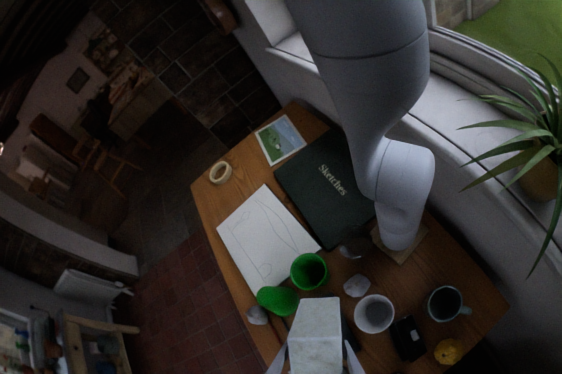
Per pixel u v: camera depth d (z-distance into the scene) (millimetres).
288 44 719
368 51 113
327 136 756
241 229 737
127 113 2455
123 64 4233
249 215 750
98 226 2874
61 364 777
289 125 887
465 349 316
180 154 2580
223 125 1386
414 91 139
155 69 977
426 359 352
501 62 241
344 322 471
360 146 226
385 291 481
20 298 965
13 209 968
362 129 189
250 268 656
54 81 3516
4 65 1125
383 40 105
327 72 149
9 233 889
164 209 2233
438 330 375
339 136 734
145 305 1738
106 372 1145
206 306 1491
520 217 218
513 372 392
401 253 496
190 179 2255
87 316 1581
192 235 1878
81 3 2216
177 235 1961
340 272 554
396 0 87
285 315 546
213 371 1210
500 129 285
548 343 180
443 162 391
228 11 710
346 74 137
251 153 905
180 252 1847
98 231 2255
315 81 695
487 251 389
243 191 828
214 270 1614
